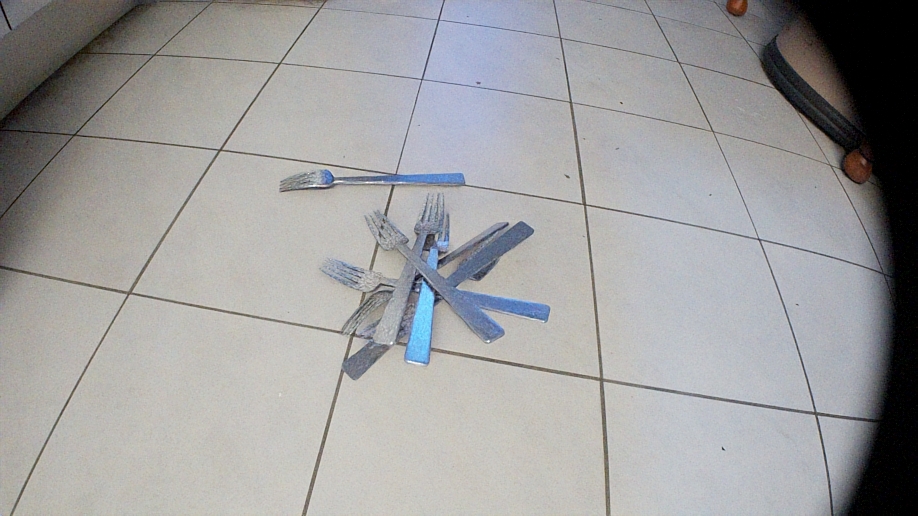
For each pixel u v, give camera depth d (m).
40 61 0.566
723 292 0.397
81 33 0.627
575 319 0.374
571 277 0.400
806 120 0.602
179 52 0.622
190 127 0.513
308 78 0.580
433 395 0.332
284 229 0.423
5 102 0.526
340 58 0.613
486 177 0.475
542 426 0.320
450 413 0.324
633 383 0.342
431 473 0.300
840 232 0.456
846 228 0.462
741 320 0.379
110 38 0.656
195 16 0.697
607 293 0.391
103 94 0.557
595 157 0.503
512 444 0.312
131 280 0.383
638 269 0.408
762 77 0.669
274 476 0.295
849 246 0.444
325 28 0.669
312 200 0.446
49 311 0.362
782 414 0.327
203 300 0.374
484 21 0.703
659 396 0.335
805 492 0.289
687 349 0.360
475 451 0.309
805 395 0.336
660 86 0.612
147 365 0.338
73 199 0.441
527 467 0.303
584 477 0.300
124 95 0.555
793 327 0.376
